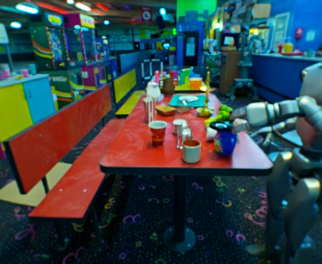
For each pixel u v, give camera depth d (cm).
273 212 114.1
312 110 63.8
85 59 452.5
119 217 160.4
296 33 616.5
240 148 101.7
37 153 106.3
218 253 130.4
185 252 131.6
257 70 497.8
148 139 114.6
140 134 121.6
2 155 253.6
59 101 414.0
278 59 397.0
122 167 89.0
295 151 92.8
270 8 748.4
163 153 99.1
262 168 84.7
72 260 128.7
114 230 149.1
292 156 93.7
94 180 129.7
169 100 197.0
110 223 155.1
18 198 183.5
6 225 156.1
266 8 753.6
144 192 187.3
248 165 87.2
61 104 416.1
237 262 124.6
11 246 139.1
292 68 350.6
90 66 458.9
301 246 90.9
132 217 160.0
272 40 731.6
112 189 192.5
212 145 105.6
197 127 129.5
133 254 131.3
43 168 111.2
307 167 85.3
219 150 94.5
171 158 94.4
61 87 402.7
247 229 146.7
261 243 136.1
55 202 111.9
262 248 127.4
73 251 134.4
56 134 123.7
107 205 173.1
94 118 183.8
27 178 99.0
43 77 332.2
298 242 89.8
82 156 159.3
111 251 133.7
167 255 130.1
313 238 138.5
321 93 73.4
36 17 357.5
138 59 1615.4
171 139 113.8
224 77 514.7
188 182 199.3
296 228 86.8
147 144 108.8
